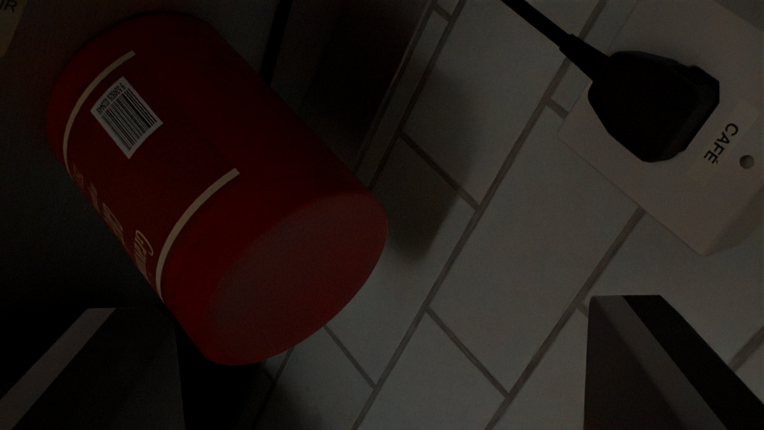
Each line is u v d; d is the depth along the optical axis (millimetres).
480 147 500
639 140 356
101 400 77
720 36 355
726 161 359
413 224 542
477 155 502
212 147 408
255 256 391
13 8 409
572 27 452
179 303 405
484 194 502
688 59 365
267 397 664
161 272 410
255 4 507
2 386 536
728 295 414
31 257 527
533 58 469
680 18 365
